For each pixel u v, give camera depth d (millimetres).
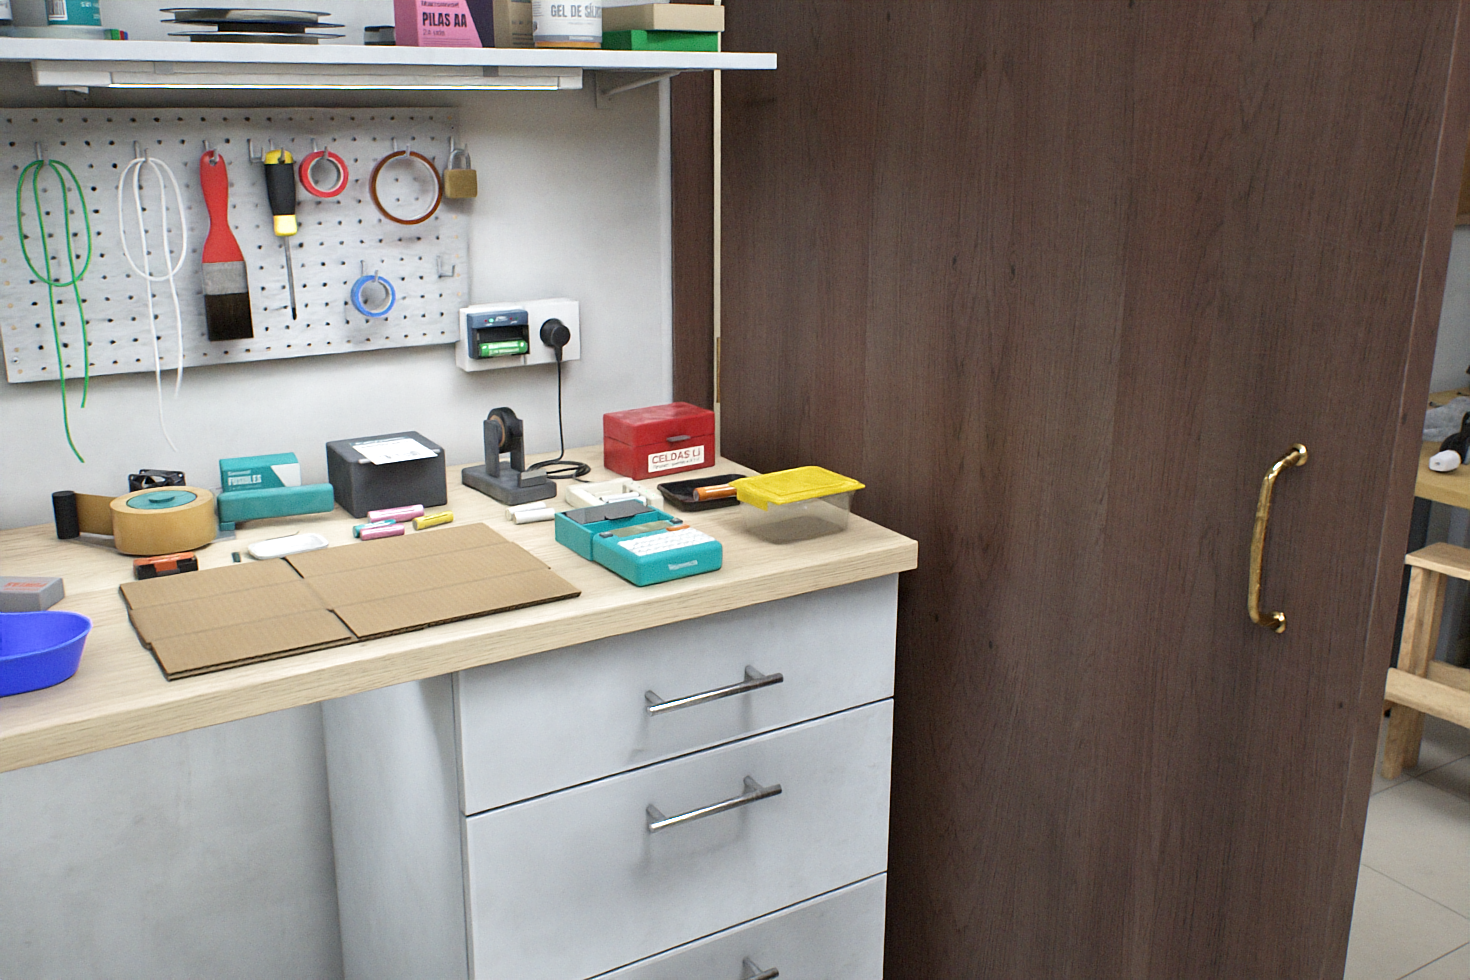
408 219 1744
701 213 2032
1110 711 1472
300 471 1697
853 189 1723
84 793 1769
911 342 1669
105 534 1604
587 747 1475
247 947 1939
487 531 1619
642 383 2057
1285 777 1290
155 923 1860
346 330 1781
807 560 1548
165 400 1705
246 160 1668
